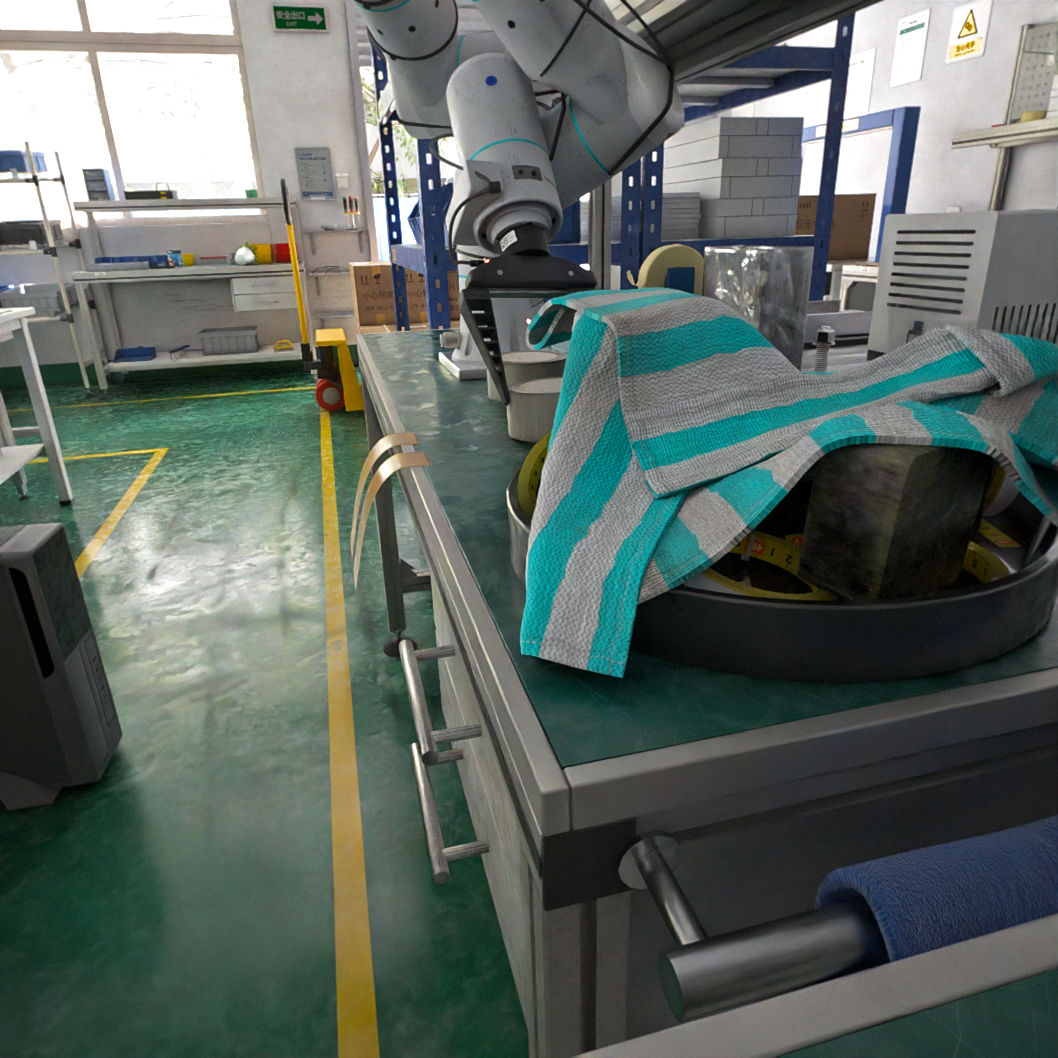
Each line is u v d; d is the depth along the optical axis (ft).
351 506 9.286
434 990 3.342
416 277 13.916
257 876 3.966
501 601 1.416
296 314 18.585
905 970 0.560
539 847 0.988
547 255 2.596
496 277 2.503
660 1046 0.514
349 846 4.139
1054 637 1.239
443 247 5.373
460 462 2.268
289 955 3.526
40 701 4.339
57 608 4.292
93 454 11.903
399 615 5.913
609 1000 1.124
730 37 3.163
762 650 1.132
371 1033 3.170
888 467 1.048
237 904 3.804
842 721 1.049
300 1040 3.152
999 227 2.547
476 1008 3.259
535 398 2.352
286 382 17.217
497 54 2.642
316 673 5.781
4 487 10.429
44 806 4.506
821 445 1.079
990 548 1.451
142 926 3.699
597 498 1.368
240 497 9.731
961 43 12.056
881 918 0.856
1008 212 2.538
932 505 1.097
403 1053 3.090
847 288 11.521
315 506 9.325
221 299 18.039
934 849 0.937
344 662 5.915
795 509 1.439
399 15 2.757
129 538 8.509
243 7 16.137
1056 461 1.124
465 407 2.966
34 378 9.097
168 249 16.296
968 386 1.378
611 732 1.041
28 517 9.260
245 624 6.544
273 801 4.488
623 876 1.010
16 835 4.292
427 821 1.890
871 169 14.338
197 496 9.820
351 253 18.412
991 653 1.168
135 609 6.871
